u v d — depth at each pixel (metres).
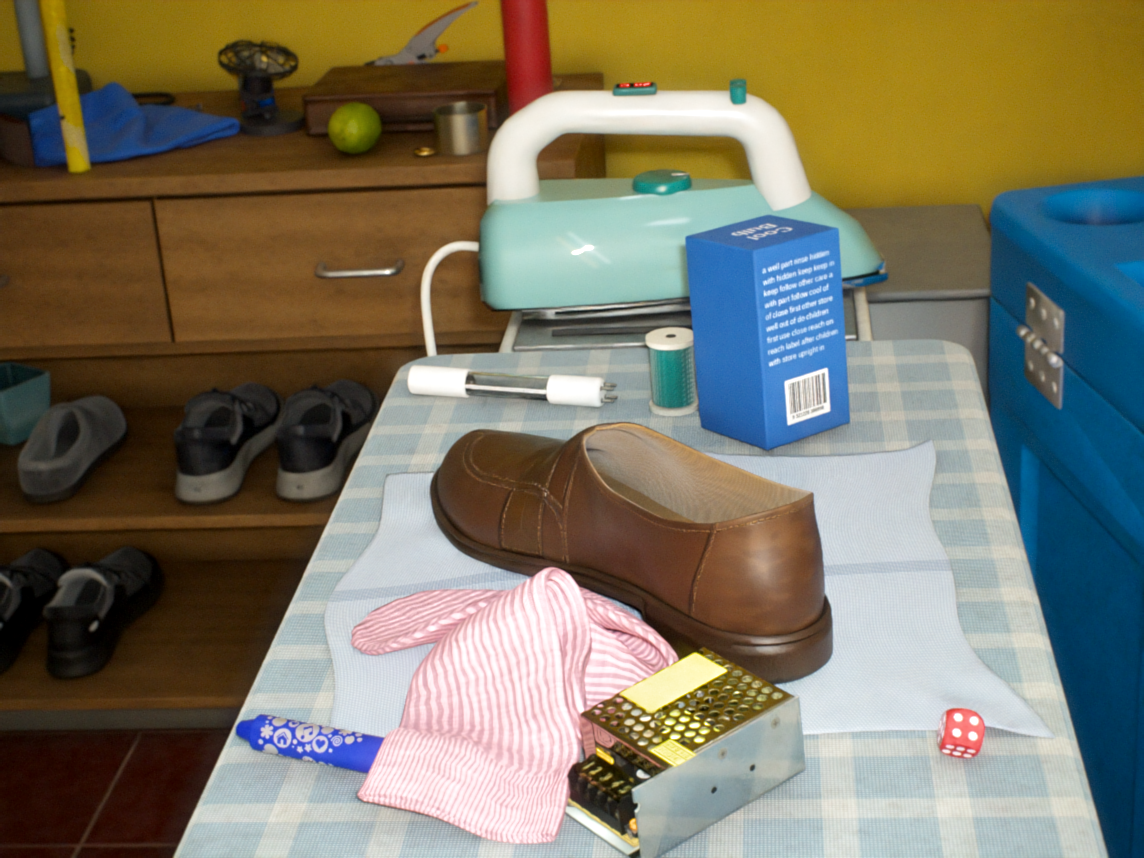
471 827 0.791
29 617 2.720
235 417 2.531
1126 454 1.732
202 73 2.637
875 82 2.565
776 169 1.358
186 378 2.791
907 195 2.619
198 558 2.901
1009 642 0.910
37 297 2.315
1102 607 1.876
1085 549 1.902
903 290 2.284
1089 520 1.883
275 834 0.806
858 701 0.870
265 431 2.631
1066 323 1.836
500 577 1.003
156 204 2.258
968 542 1.006
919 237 2.461
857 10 2.531
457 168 2.204
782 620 0.868
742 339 1.106
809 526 0.870
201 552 2.897
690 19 2.554
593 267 1.363
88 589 2.786
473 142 2.236
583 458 0.953
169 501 2.501
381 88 2.350
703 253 1.115
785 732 0.795
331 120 2.252
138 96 2.617
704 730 0.795
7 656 2.633
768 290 1.089
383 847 0.793
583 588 0.962
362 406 2.619
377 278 2.269
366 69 2.452
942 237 2.455
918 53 2.545
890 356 1.251
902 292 2.282
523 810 0.799
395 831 0.803
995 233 1.999
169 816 2.423
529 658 0.863
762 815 0.796
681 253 1.364
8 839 2.400
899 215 2.550
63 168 2.303
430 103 2.327
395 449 1.166
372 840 0.798
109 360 2.790
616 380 1.245
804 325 1.109
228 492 2.489
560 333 1.354
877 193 2.621
